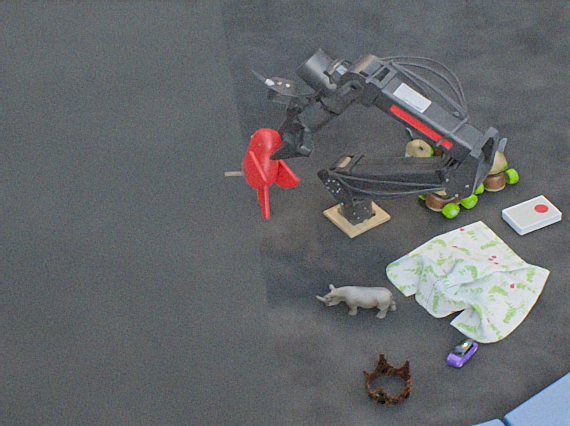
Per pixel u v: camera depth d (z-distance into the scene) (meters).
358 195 2.232
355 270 2.195
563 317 2.066
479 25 2.771
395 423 1.923
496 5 2.830
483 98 2.558
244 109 2.598
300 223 2.305
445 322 2.080
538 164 2.379
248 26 2.848
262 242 2.273
